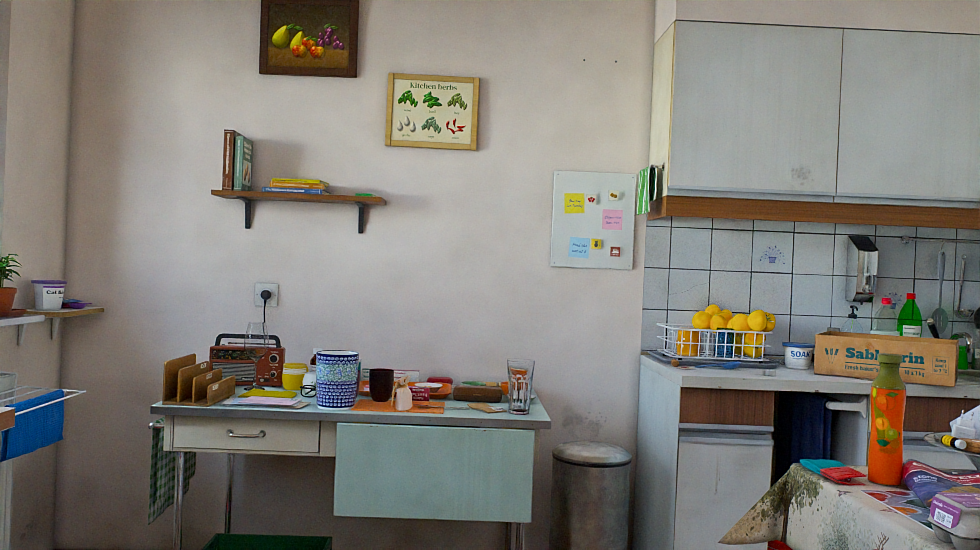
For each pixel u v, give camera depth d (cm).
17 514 280.6
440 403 264.7
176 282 307.4
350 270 308.8
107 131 306.4
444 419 243.9
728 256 312.0
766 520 183.4
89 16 306.0
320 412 243.1
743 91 279.4
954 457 255.6
